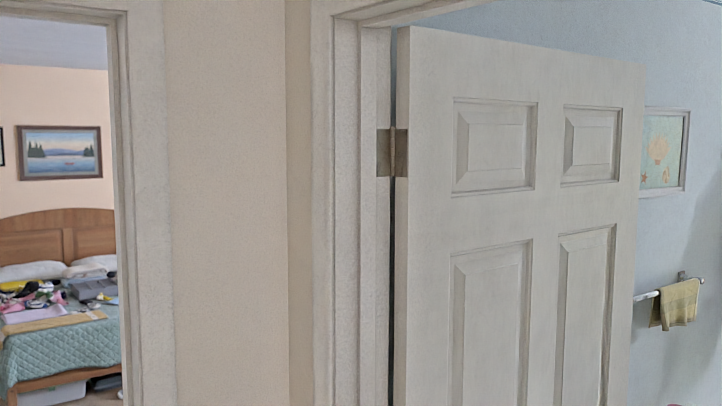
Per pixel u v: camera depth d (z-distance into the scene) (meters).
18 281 4.811
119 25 1.010
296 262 1.183
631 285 1.690
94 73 5.645
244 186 1.142
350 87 1.047
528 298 1.376
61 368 3.861
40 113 5.415
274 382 1.223
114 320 4.071
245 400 1.188
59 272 5.152
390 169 1.115
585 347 1.559
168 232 1.051
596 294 1.570
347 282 1.085
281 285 1.210
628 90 1.576
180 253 1.081
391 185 1.352
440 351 1.190
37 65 5.311
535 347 1.407
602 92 1.493
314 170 1.076
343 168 1.055
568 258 1.466
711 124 2.211
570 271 1.477
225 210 1.124
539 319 1.406
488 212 1.247
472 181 1.219
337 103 1.035
